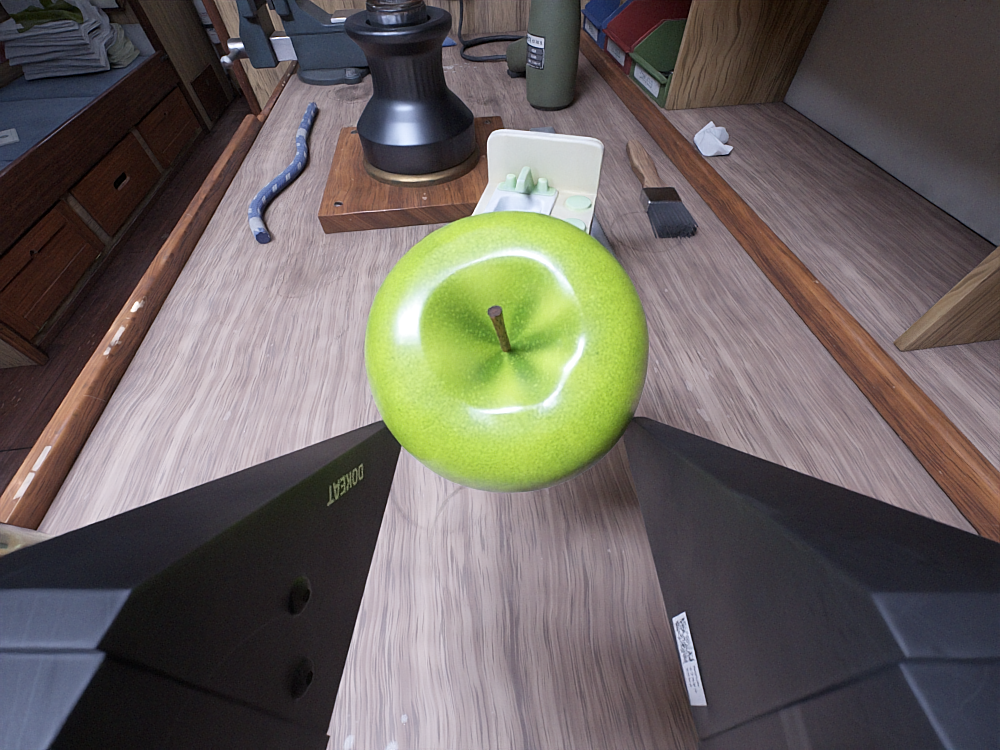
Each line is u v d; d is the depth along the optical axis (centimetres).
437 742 18.7
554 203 29.3
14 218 145.5
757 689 5.9
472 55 81.3
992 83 39.3
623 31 79.2
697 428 28.5
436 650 20.9
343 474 9.2
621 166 52.0
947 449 24.7
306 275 39.7
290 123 62.3
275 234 44.1
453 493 25.9
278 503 6.7
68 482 26.9
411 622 21.6
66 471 27.3
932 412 25.8
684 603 8.5
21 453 126.4
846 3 52.3
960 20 41.1
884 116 49.4
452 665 20.5
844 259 39.7
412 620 21.7
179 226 42.1
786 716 5.3
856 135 53.0
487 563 23.4
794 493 6.4
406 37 36.5
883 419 28.7
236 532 5.7
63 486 26.7
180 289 38.7
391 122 42.0
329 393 30.9
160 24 236.5
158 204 216.0
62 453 27.2
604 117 61.5
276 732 6.6
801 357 32.2
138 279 177.7
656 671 20.2
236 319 36.1
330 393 30.9
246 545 5.9
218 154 251.2
